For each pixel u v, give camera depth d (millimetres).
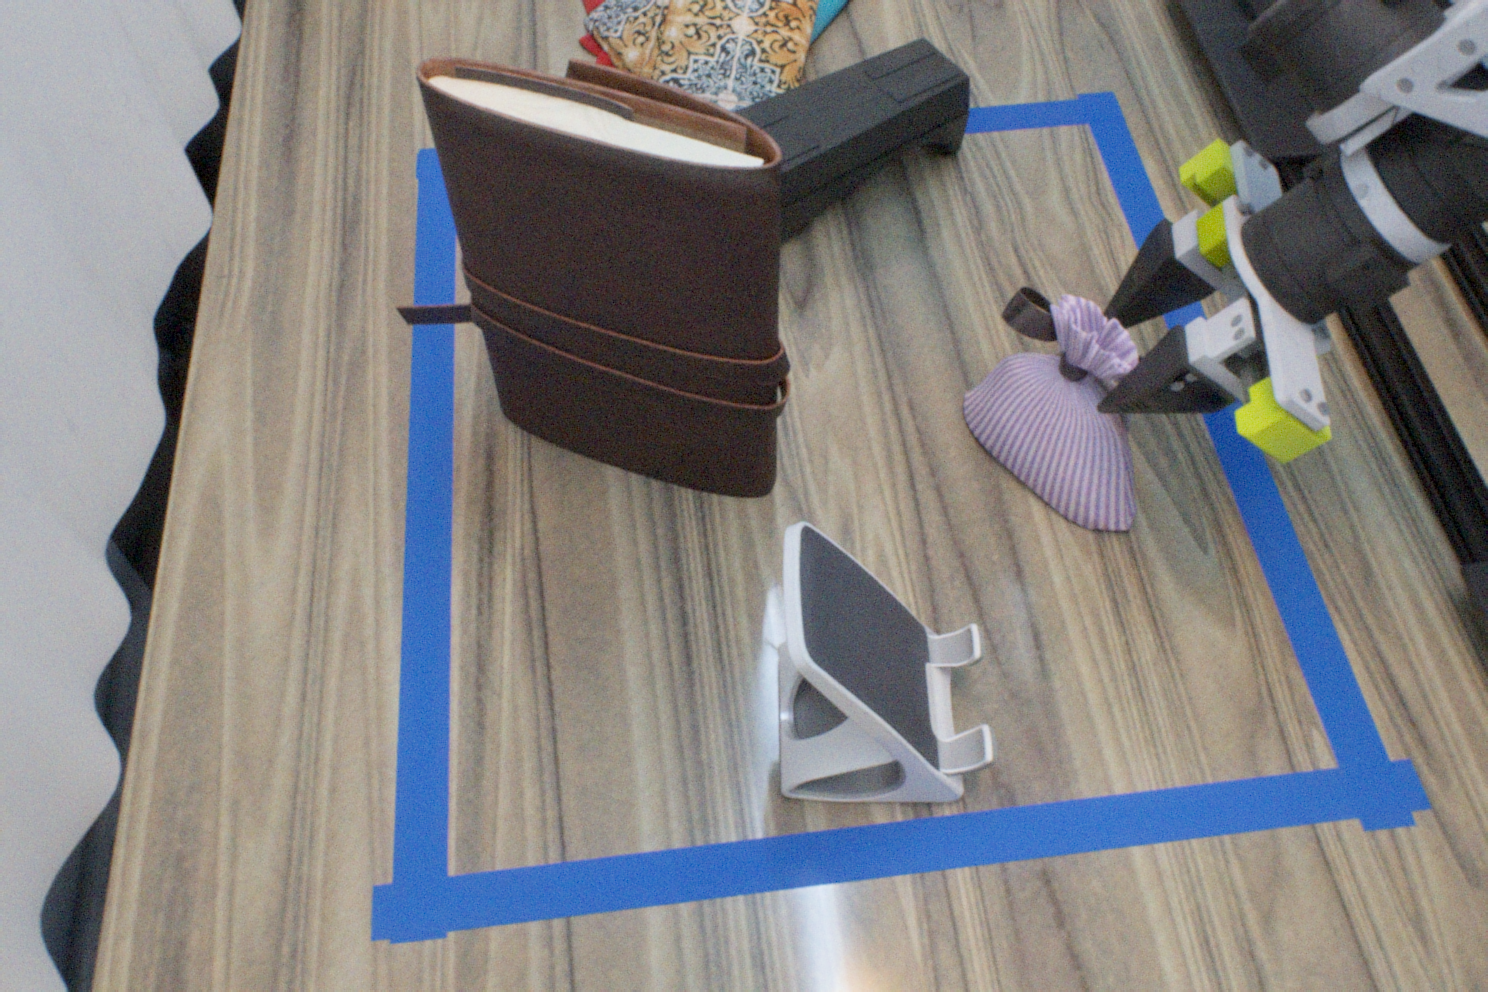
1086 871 576
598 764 607
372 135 853
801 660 493
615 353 619
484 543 676
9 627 550
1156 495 687
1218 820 588
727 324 578
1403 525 675
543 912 569
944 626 645
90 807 589
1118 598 653
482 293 628
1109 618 647
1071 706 621
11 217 571
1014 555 668
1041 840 584
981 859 580
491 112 524
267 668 637
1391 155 512
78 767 572
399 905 572
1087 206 807
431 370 741
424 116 862
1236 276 574
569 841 587
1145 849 582
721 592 658
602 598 657
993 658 635
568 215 553
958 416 718
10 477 549
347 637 646
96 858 979
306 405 728
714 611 652
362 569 668
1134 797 595
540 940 563
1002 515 681
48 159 626
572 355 633
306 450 711
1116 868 577
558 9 924
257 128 858
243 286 779
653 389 628
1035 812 591
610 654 639
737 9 861
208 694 630
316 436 716
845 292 770
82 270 635
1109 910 567
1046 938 560
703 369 604
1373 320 726
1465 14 447
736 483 679
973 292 769
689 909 569
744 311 570
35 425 608
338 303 771
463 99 528
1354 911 565
